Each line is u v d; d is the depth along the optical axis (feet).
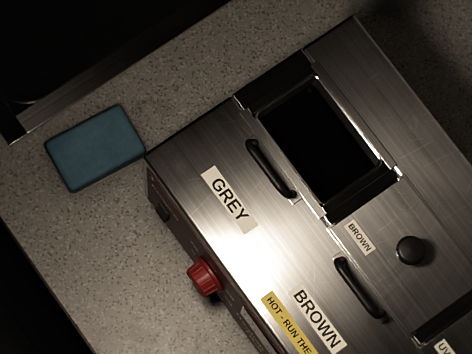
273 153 4.211
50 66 5.401
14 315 7.477
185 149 4.207
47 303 7.501
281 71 4.286
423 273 4.137
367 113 4.266
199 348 4.597
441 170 4.233
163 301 4.631
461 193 4.218
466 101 4.866
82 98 4.794
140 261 4.661
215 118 4.236
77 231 4.675
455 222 4.194
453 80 4.883
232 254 4.132
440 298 4.120
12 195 4.695
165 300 4.632
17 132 4.744
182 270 4.661
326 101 4.344
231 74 4.845
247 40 4.880
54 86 5.381
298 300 4.107
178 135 4.217
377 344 4.087
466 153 4.817
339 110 4.280
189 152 4.205
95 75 4.810
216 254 4.132
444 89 4.873
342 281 4.129
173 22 4.875
